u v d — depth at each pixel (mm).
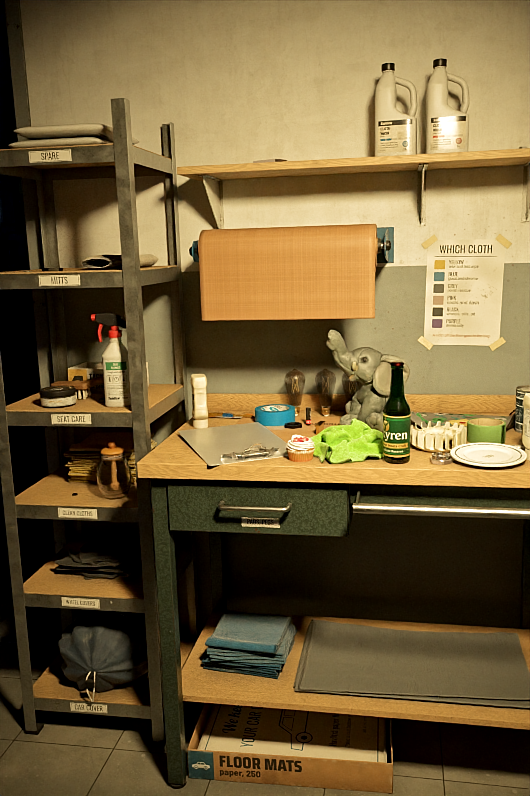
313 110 2134
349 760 1934
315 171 2047
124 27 2180
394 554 2353
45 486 2220
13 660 2619
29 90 2265
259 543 2425
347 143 2135
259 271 1926
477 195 2102
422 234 2148
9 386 6969
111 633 2185
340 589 2408
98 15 2186
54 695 2194
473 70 2042
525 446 1711
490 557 2301
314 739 2074
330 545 2384
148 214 2276
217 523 1798
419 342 2210
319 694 1949
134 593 2099
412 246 2160
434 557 2332
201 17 2138
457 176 2102
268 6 2101
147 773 2036
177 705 1926
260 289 1935
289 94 2137
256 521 1779
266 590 2454
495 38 2018
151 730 2215
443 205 2123
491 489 1683
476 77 2044
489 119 2059
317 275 1902
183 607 2519
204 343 2325
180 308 2263
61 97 2252
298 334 2268
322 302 1913
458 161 1911
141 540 2030
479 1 2007
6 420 2029
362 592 2397
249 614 2208
